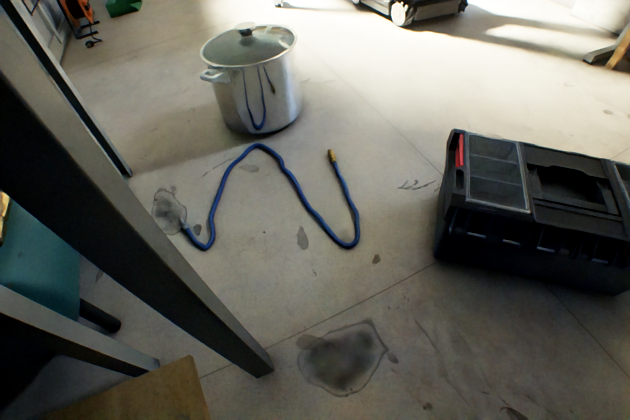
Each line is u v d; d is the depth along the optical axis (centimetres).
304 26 161.4
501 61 130.5
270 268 74.7
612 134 97.8
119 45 168.4
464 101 111.9
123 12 203.9
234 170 95.6
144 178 96.3
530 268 64.6
